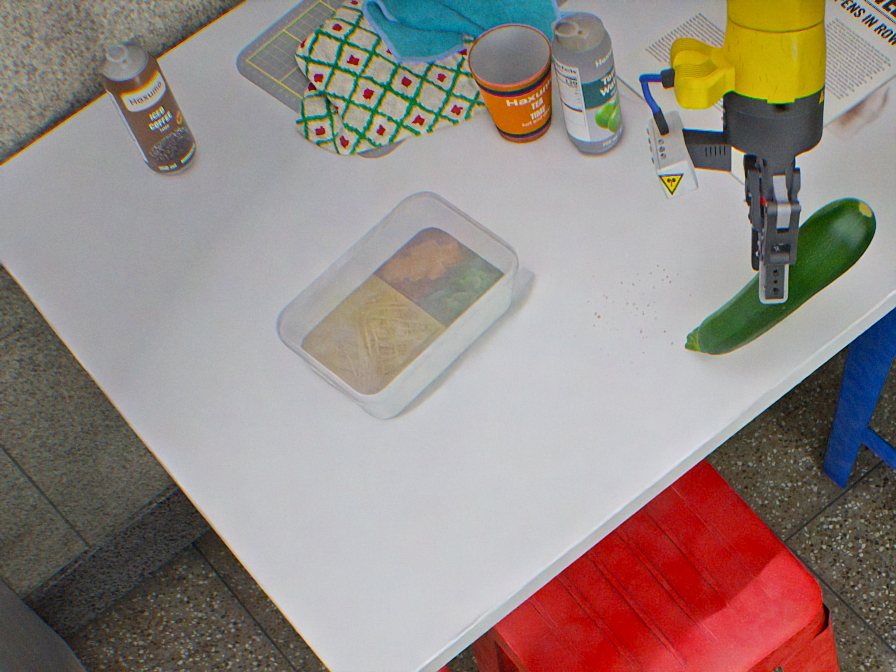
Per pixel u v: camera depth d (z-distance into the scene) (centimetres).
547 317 133.6
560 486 127.1
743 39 105.6
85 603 202.0
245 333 134.4
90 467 186.1
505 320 133.7
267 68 146.4
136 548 201.7
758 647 151.4
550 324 133.3
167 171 140.6
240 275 136.9
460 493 127.2
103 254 138.6
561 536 125.3
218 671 202.0
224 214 139.7
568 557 125.7
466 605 123.2
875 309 132.9
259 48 147.5
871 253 135.0
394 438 129.5
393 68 140.8
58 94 144.7
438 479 127.8
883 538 205.7
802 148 110.9
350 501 127.3
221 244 138.4
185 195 140.9
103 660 203.3
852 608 202.0
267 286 136.3
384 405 126.9
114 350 134.4
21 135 145.0
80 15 140.0
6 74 138.8
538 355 132.1
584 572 155.6
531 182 139.5
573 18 130.2
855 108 141.4
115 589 204.6
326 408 131.0
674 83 108.2
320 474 128.5
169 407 131.7
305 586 124.5
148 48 148.4
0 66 137.7
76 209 140.9
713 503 157.8
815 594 153.8
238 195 140.5
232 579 207.2
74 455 182.6
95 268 138.1
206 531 210.2
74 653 203.8
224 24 149.4
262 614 204.9
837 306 132.9
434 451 128.9
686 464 128.7
